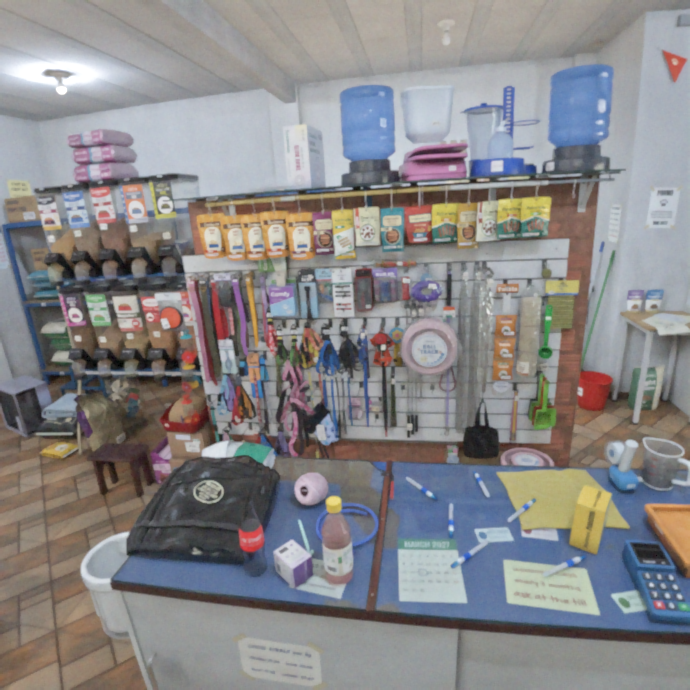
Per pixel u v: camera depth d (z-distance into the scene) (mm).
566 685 962
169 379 5011
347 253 2287
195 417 2732
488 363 2511
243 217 2308
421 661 989
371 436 2791
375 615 955
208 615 1062
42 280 4796
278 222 2302
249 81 4191
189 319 3091
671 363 3598
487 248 2315
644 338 3636
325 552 1009
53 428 3703
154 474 3170
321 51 3498
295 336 2566
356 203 2398
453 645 957
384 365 2489
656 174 3242
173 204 2845
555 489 1304
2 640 1910
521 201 2085
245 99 4547
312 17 2834
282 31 3026
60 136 5011
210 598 1029
